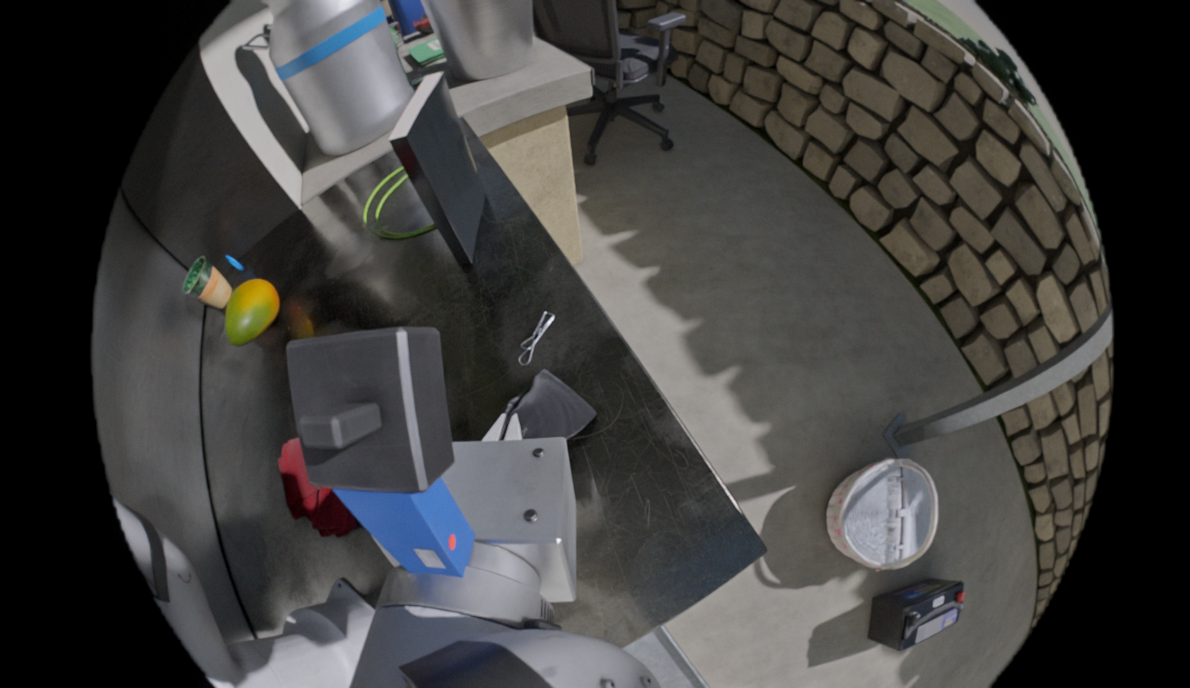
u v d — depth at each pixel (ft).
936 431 2.865
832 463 3.503
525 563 0.454
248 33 0.962
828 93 4.023
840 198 5.272
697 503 1.117
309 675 0.502
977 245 3.083
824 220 4.874
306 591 0.953
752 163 5.364
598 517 1.109
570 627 0.966
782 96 4.815
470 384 1.294
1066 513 1.661
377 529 0.302
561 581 0.487
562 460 0.588
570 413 1.071
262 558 0.982
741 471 3.532
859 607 2.814
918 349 4.000
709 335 4.139
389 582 0.357
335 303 1.460
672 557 1.051
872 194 4.456
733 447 3.634
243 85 1.083
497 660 0.172
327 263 1.563
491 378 1.301
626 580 1.026
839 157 4.800
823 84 4.151
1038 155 1.431
